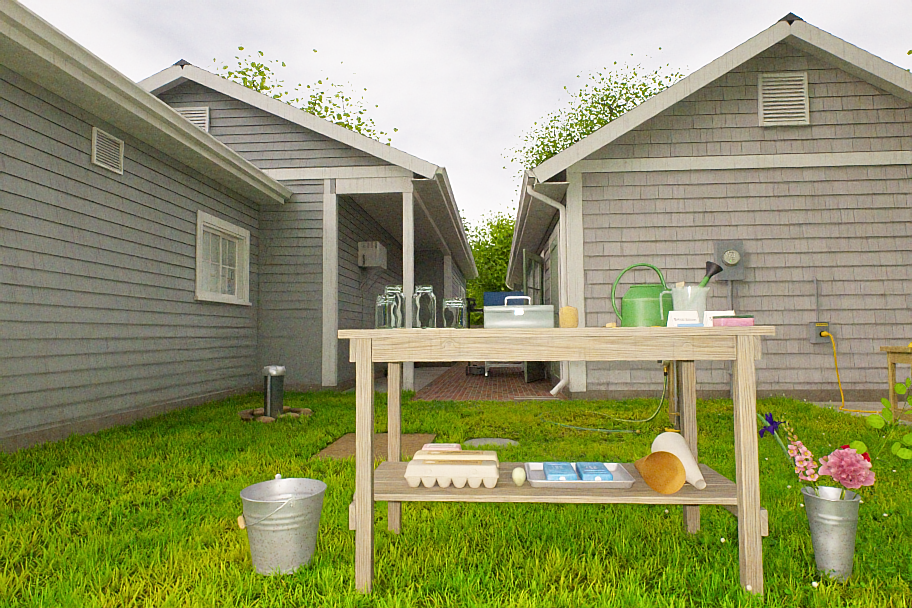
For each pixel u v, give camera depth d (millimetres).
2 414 3410
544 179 5922
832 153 5963
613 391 5981
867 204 5925
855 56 5785
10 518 2275
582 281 6061
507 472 1892
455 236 10782
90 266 4160
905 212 5900
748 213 6008
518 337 1608
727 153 6051
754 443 1539
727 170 6051
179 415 4915
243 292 6650
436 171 6809
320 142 7146
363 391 1618
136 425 4499
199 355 5659
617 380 5986
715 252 5942
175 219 5274
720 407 5220
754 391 1547
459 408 5436
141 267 4748
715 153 6059
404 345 1628
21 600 1539
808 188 5978
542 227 8389
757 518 1527
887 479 2713
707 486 1700
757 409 5072
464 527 2061
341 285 7339
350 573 1691
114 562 1822
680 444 1872
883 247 5887
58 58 3459
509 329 1572
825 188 5966
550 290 8070
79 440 3920
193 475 2865
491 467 1695
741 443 1542
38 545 1881
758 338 1555
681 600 1439
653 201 6082
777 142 6033
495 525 1982
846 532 1622
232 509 2297
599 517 2078
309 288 7034
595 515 2253
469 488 1700
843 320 5871
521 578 1663
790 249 5949
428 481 1703
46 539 1914
